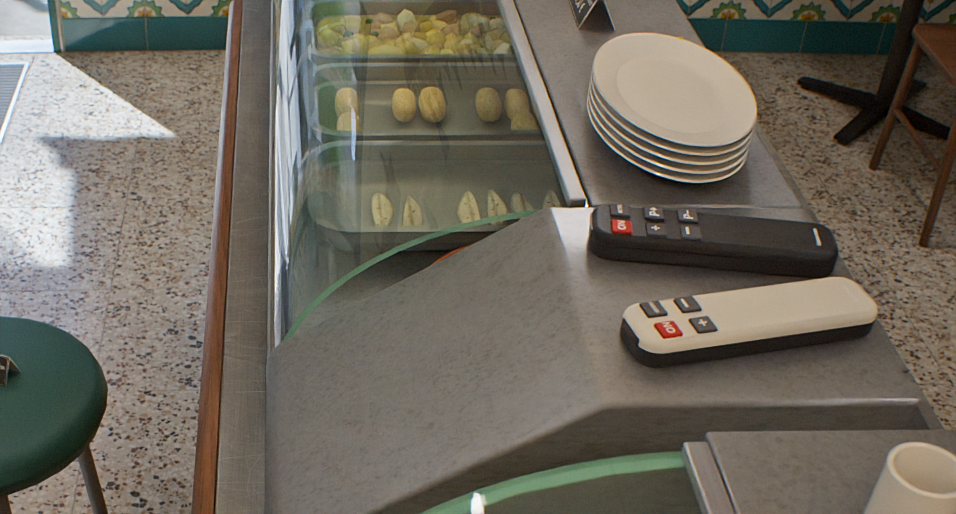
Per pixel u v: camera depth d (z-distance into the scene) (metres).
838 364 0.794
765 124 3.871
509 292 0.889
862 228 3.416
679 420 0.772
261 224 1.385
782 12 4.175
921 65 4.228
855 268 3.265
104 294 3.149
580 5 1.196
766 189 0.959
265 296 1.281
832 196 3.545
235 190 1.439
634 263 0.879
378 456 0.848
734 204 0.942
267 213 1.402
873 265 3.277
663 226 0.873
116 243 3.326
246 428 1.127
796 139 3.800
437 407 0.849
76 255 3.282
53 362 1.712
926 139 3.818
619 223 0.874
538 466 0.794
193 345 2.992
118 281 3.193
